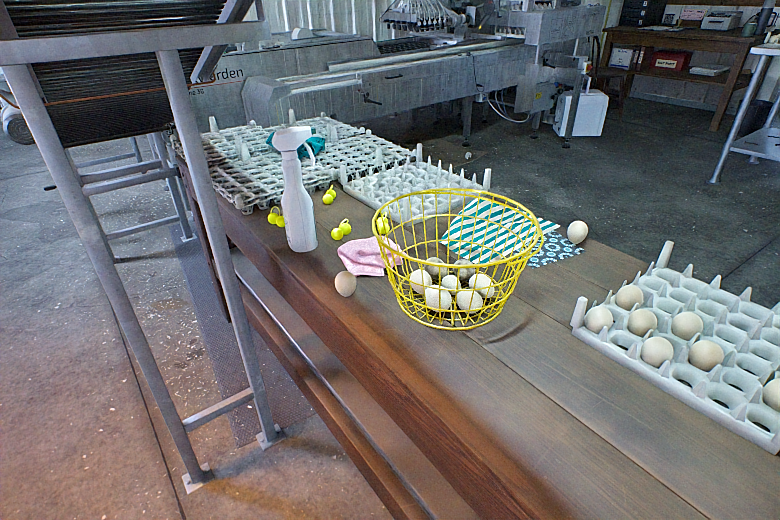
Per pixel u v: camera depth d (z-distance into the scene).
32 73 1.043
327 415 1.205
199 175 1.001
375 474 1.038
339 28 4.200
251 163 1.447
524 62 3.386
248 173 1.397
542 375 0.735
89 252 0.938
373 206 1.261
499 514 0.626
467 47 3.540
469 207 1.189
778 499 0.560
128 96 1.432
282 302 1.554
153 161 2.410
